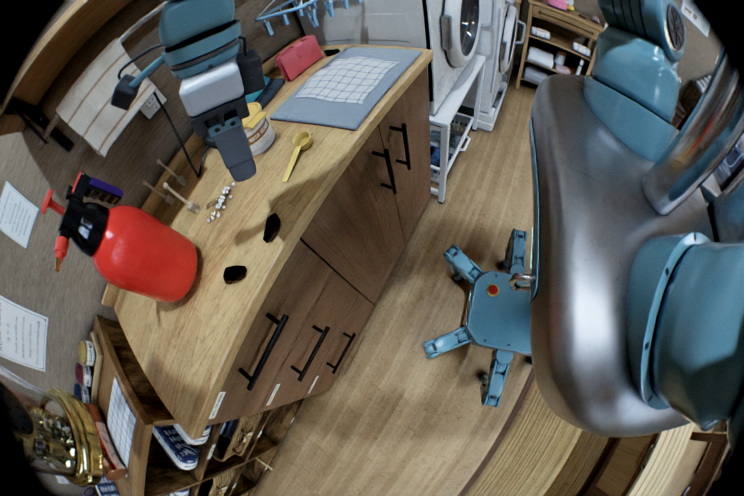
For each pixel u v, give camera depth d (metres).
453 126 1.410
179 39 0.089
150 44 0.268
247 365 0.436
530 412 0.881
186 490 0.408
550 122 0.217
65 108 0.098
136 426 0.264
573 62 1.195
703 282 0.058
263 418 0.755
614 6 0.081
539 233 0.215
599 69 0.163
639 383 0.101
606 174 0.172
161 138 0.454
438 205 1.311
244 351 0.414
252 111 0.415
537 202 0.229
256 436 0.732
